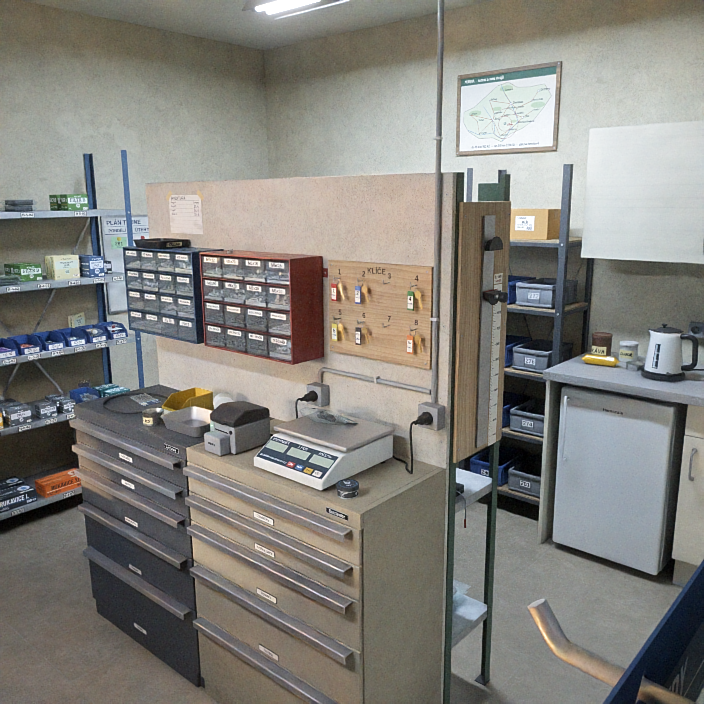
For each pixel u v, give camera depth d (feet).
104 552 9.026
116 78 13.390
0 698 7.900
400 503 6.184
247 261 7.391
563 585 10.090
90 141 13.170
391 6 12.450
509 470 12.207
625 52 10.835
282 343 7.244
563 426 10.473
